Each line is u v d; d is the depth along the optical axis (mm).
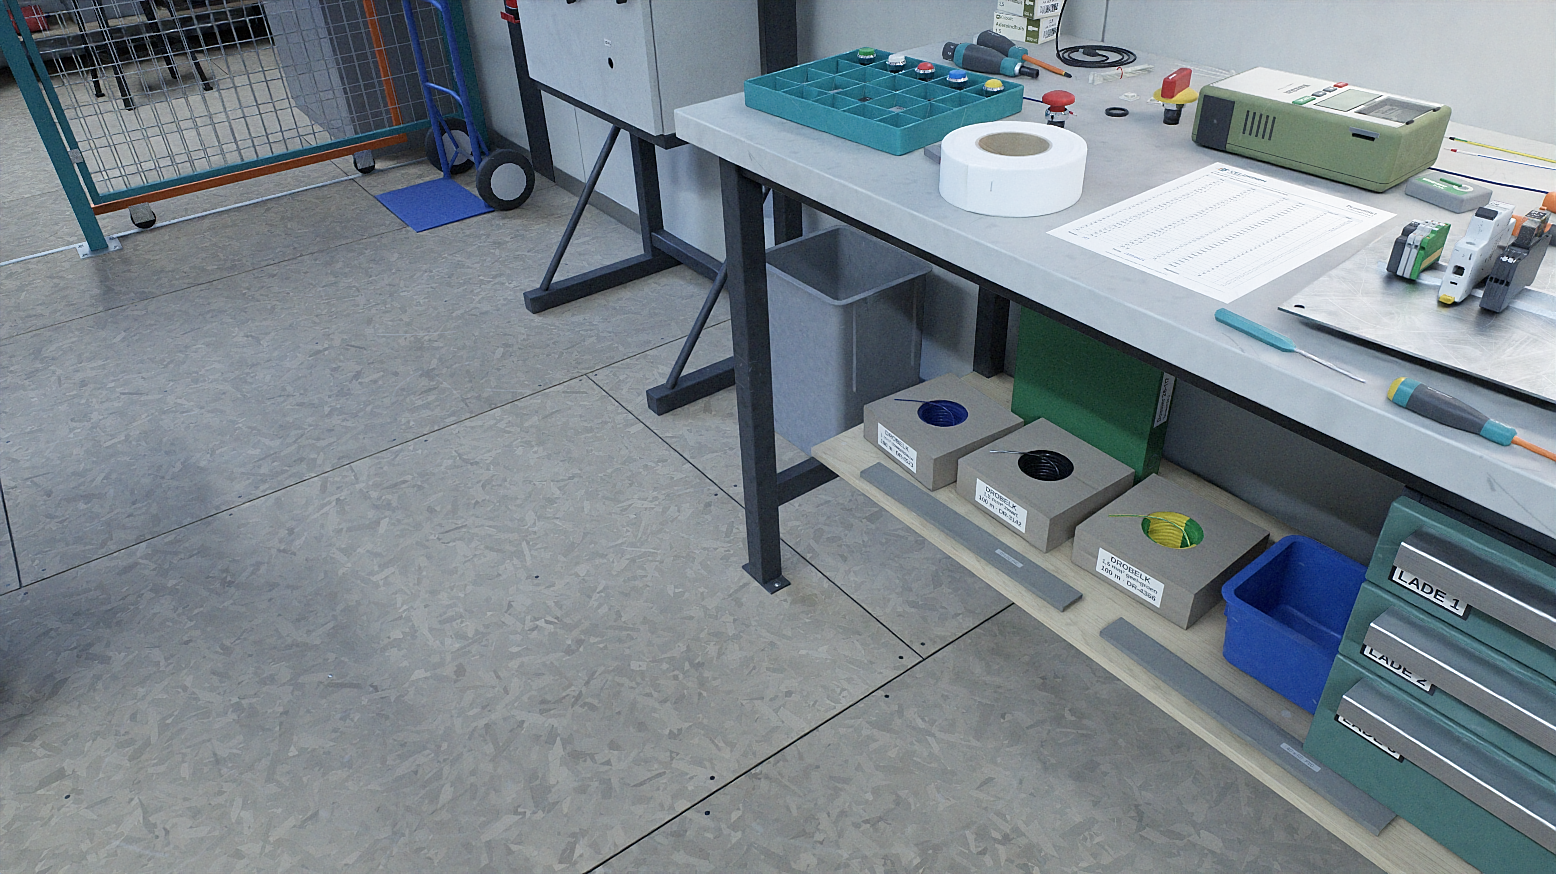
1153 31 1610
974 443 1791
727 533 2078
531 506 2175
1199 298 953
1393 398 792
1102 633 1493
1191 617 1497
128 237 3449
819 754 1628
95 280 3181
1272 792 1540
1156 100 1416
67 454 2403
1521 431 765
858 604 1908
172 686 1799
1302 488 1693
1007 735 1644
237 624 1919
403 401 2536
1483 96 1283
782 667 1780
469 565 2029
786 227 2419
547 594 1952
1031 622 1844
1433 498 850
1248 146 1217
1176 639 1490
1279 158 1193
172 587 2010
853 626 1853
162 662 1847
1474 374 795
